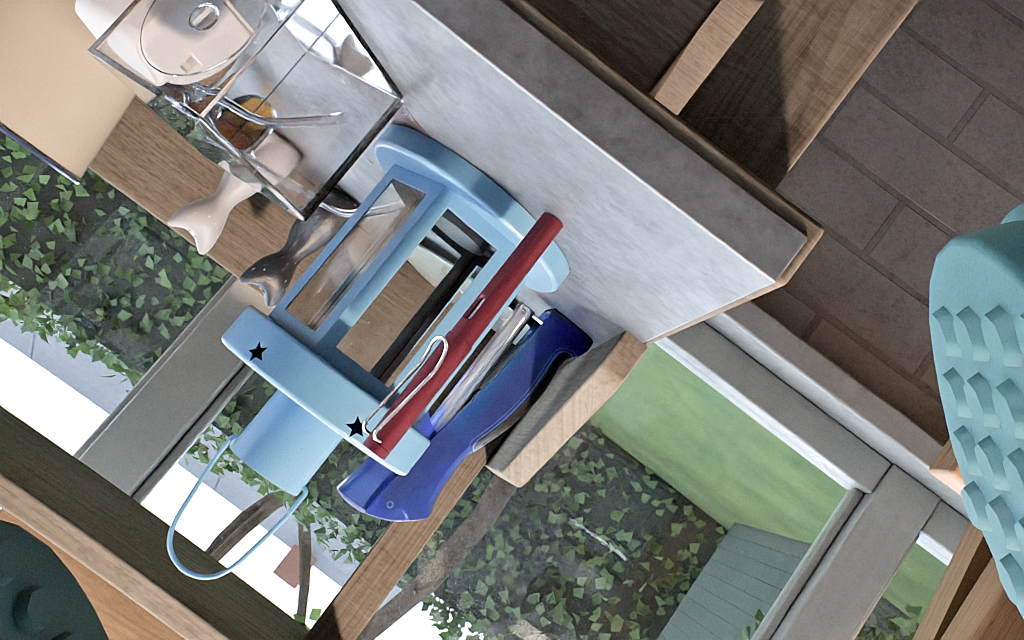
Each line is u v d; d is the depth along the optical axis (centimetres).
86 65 69.4
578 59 35.8
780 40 40.0
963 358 5.7
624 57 39.6
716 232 35.3
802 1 40.3
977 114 104.9
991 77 105.6
